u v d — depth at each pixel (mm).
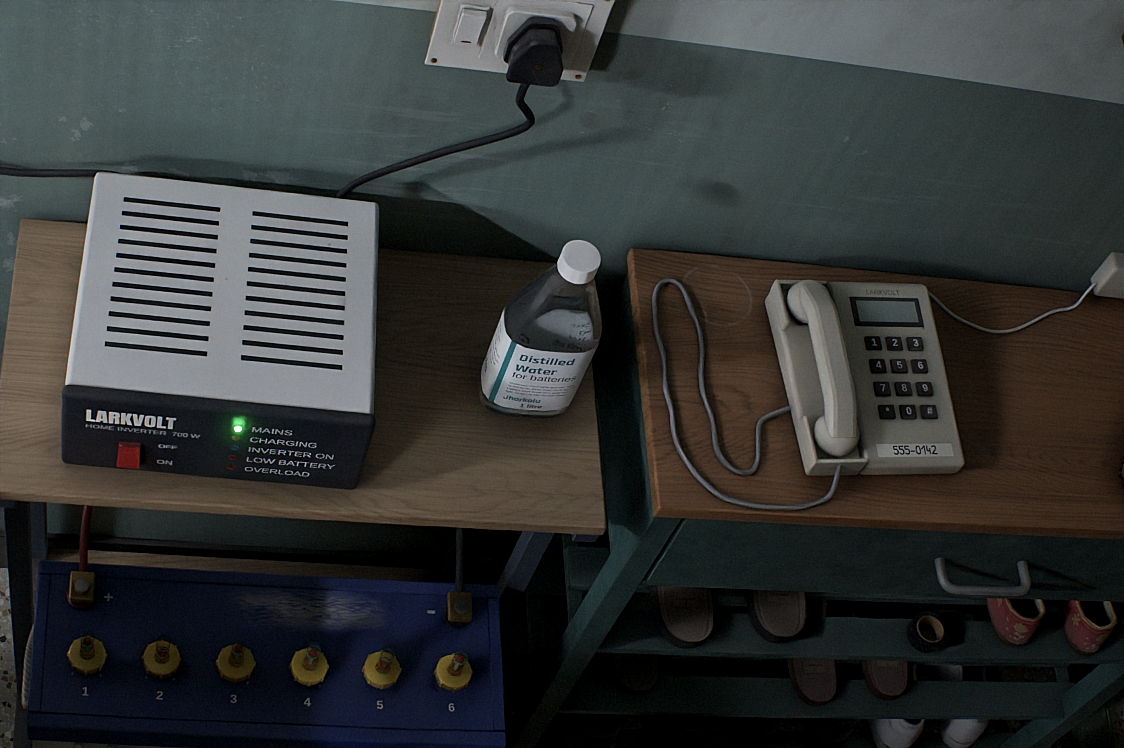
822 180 1783
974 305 1915
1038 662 2140
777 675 2416
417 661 1911
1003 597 1955
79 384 1495
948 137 1734
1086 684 2275
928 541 1807
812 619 2086
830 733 2384
